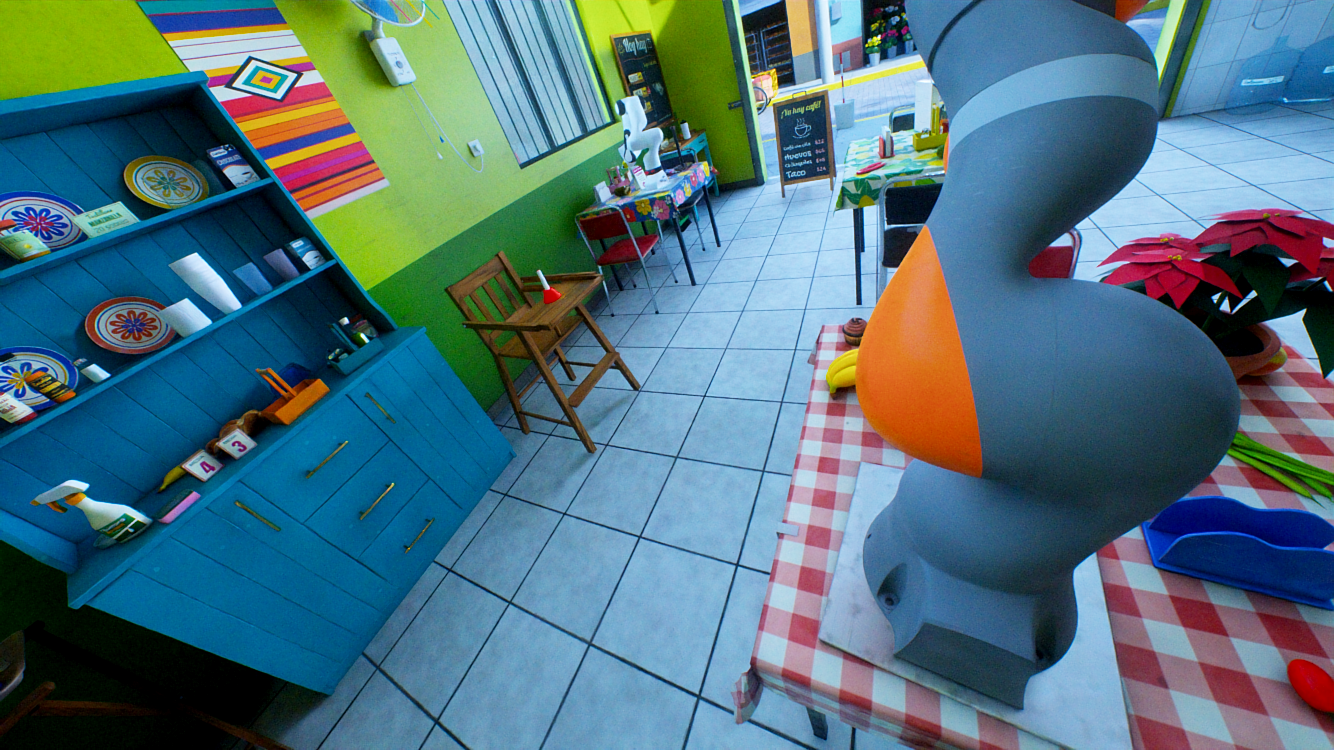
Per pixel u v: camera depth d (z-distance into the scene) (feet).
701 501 5.177
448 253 7.211
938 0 1.090
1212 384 0.690
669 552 4.744
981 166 0.966
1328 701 1.033
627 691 3.701
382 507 4.989
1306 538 1.259
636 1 12.486
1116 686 1.234
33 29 3.300
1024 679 1.130
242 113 4.630
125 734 3.830
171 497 3.749
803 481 2.302
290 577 4.120
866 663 1.544
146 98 3.667
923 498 1.340
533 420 7.733
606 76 11.211
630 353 8.571
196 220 4.300
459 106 7.270
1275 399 1.769
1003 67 0.948
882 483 2.096
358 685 4.491
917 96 6.756
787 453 5.348
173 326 3.884
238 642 3.726
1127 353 0.728
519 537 5.590
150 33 3.934
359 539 4.742
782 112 12.260
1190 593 1.367
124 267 3.838
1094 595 1.438
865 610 1.664
